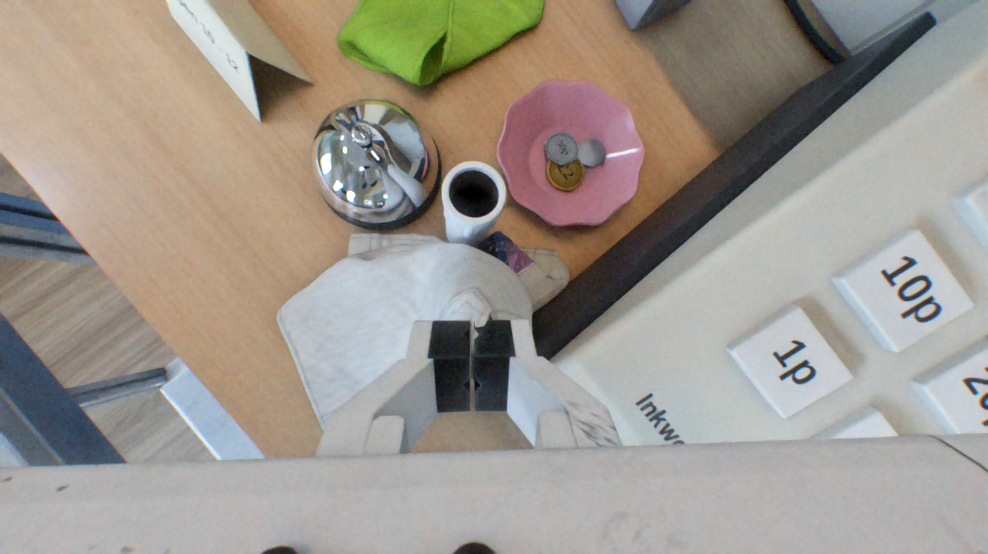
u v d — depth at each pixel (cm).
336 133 22.4
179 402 85.5
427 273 23.9
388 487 5.1
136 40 25.6
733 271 15.2
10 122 24.4
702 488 5.2
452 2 27.2
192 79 25.9
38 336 104.7
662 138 29.9
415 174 23.6
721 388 16.0
